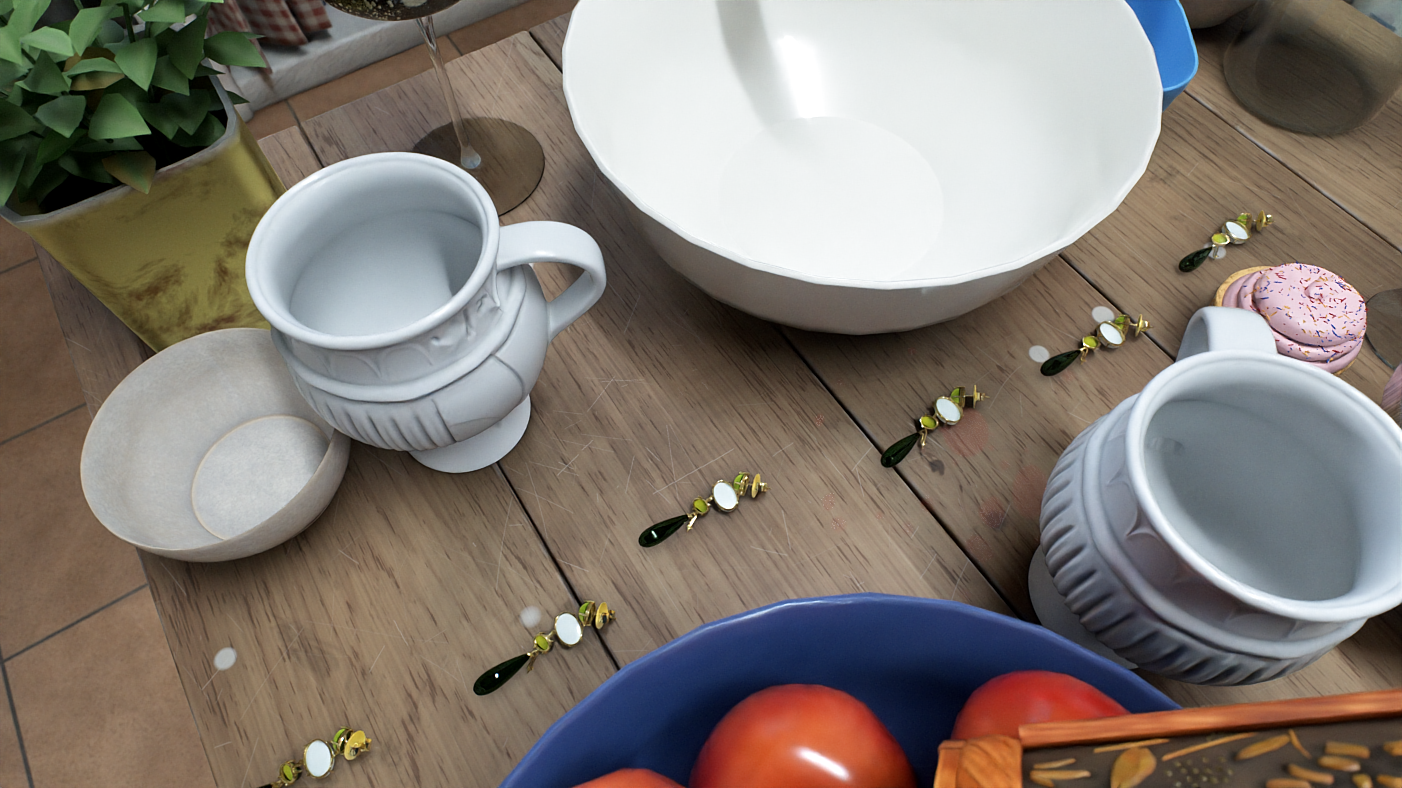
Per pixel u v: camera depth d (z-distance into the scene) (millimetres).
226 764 322
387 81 1606
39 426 1248
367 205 319
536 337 318
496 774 320
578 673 338
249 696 334
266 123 1553
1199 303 425
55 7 1494
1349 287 361
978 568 362
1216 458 316
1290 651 242
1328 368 362
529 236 298
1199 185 463
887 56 477
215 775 321
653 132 443
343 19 1589
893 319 344
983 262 407
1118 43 386
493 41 1661
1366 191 461
